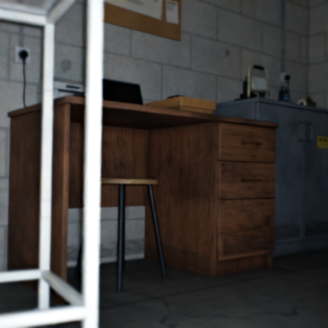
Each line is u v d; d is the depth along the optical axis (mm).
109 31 2428
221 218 2084
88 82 924
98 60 924
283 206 2670
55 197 1671
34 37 2171
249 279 2062
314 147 2869
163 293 1795
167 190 2375
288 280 2053
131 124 2274
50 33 1267
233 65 3022
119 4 2449
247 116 2595
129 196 2432
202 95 2846
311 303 1684
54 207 1675
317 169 2887
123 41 2483
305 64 3526
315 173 2874
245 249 2183
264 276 2128
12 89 2103
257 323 1445
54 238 1669
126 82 2433
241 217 2168
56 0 1148
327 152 2959
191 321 1455
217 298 1734
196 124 2210
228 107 2714
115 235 2442
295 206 2742
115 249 2442
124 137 2415
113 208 2436
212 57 2901
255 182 2232
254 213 2226
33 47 2166
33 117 1852
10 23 2098
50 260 1691
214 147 2109
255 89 2734
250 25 3131
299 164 2770
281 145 2663
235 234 2141
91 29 918
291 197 2718
